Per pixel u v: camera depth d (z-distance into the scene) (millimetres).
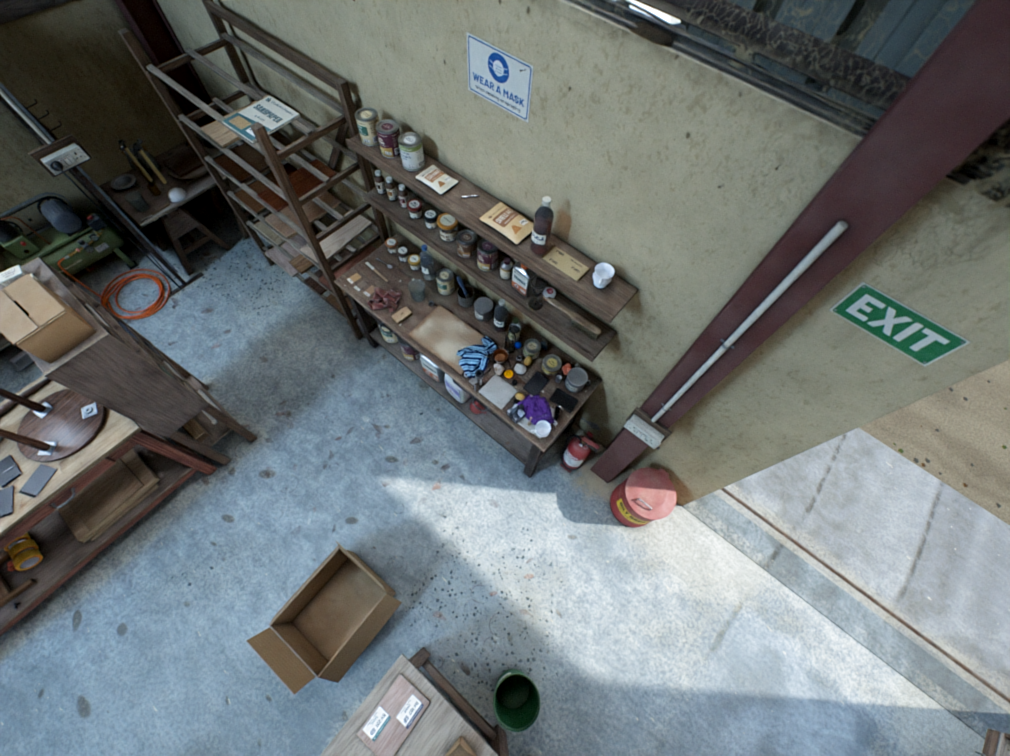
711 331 1452
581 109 1443
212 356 3374
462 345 2589
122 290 3610
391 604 2492
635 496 2633
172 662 2475
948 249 1049
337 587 2689
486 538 2869
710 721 2475
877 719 2514
